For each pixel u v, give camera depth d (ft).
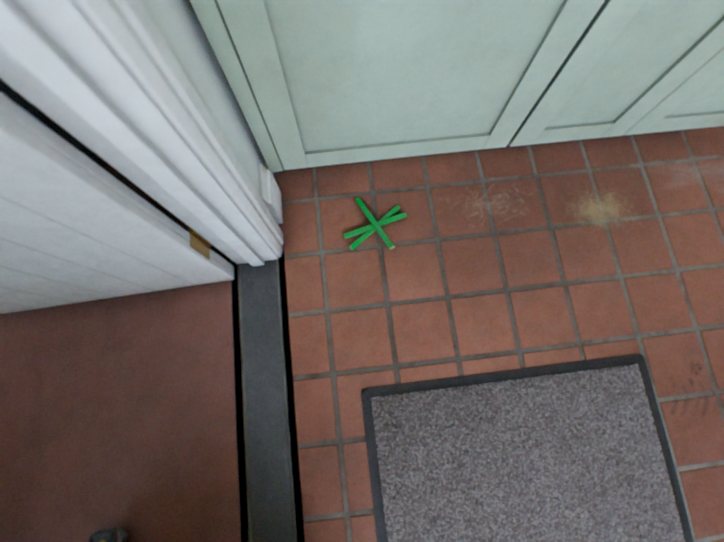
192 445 2.952
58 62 1.032
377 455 2.907
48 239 1.905
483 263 3.300
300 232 3.388
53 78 1.083
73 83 1.111
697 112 3.033
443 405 2.992
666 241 3.342
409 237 3.366
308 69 2.142
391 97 2.462
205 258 2.645
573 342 3.129
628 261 3.293
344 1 1.753
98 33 1.020
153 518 2.824
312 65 2.117
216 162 1.805
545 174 3.516
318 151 2.980
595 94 2.661
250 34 1.839
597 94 2.663
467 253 3.324
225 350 3.134
